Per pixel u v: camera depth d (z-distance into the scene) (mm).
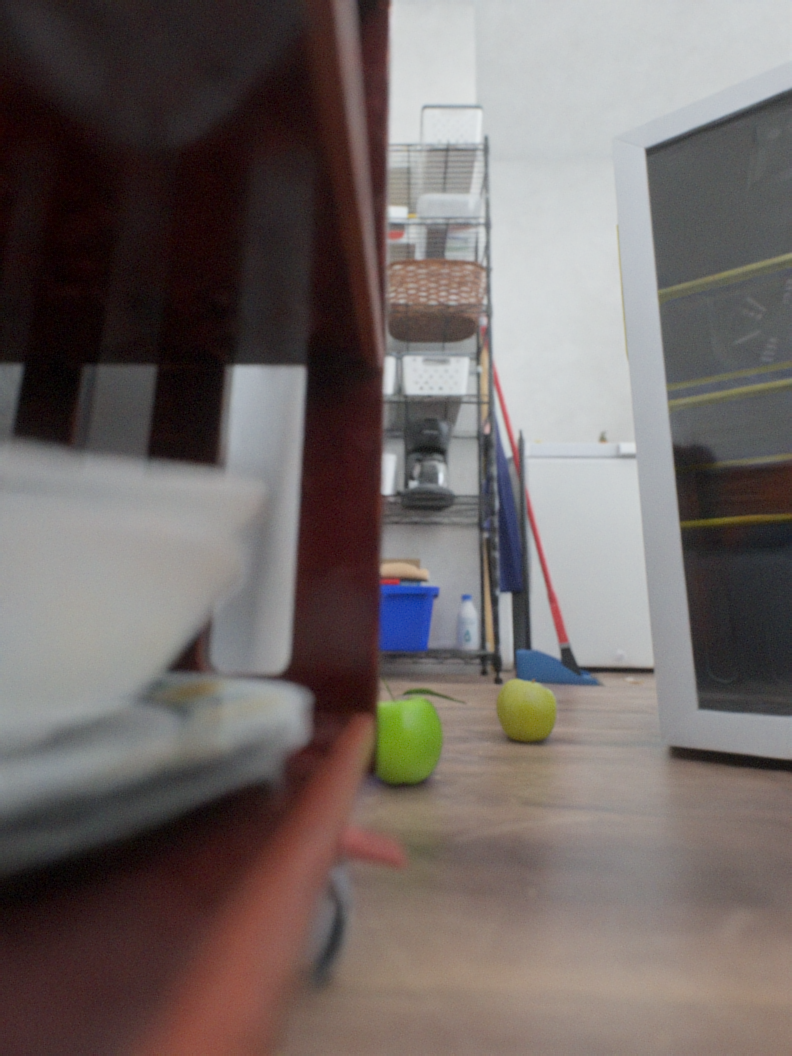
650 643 1765
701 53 2352
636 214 713
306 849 121
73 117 182
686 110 706
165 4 149
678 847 344
